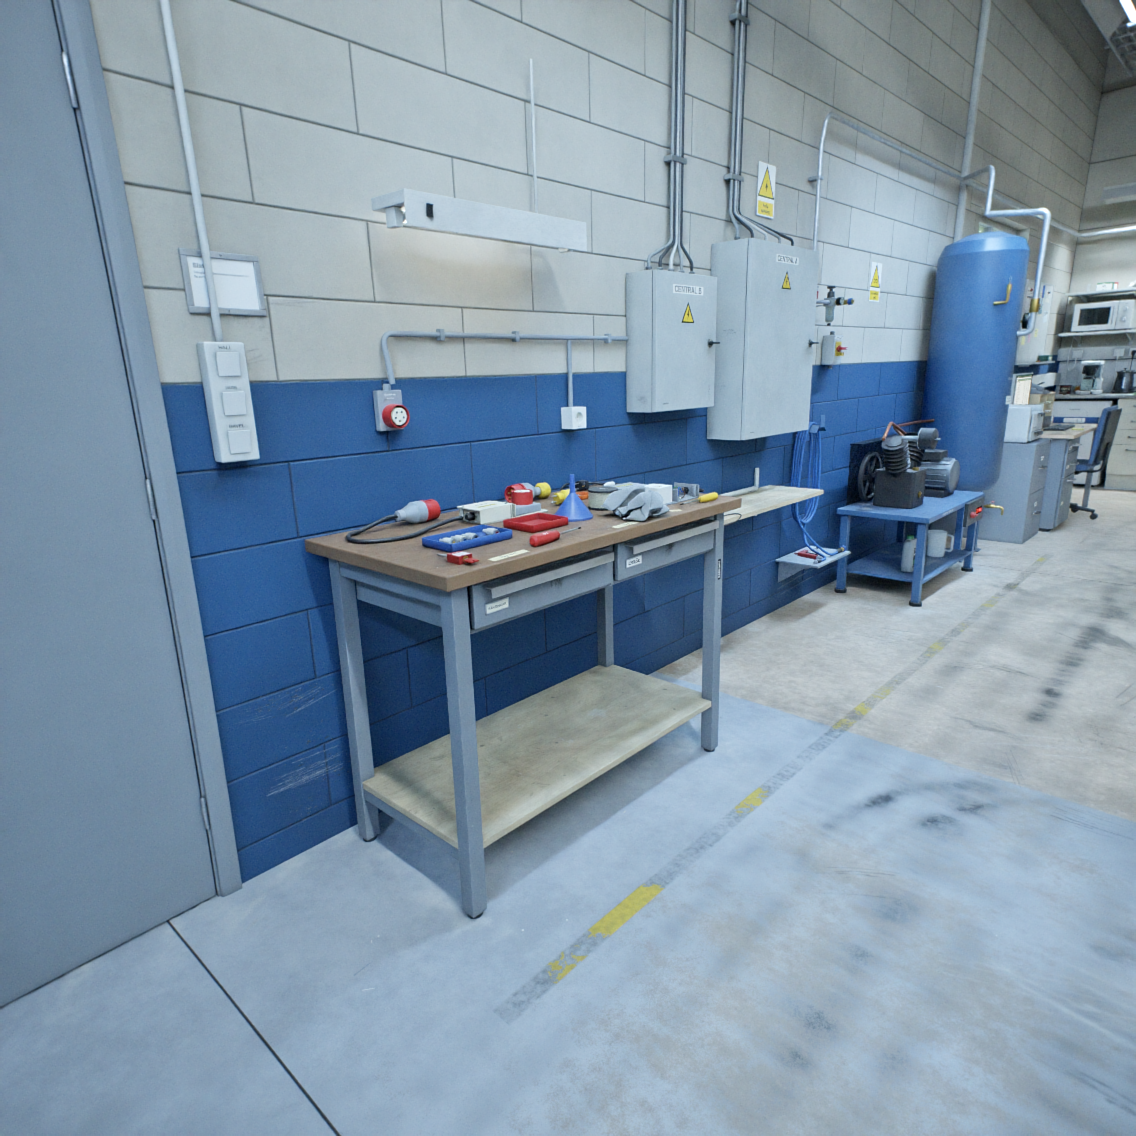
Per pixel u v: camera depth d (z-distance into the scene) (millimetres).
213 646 1843
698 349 2911
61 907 1694
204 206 1679
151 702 1760
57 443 1547
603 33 2481
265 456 1863
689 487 2425
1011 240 4498
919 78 4330
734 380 3156
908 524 5447
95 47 1488
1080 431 5695
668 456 3125
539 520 2097
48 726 1616
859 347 4342
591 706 2528
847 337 4204
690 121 2882
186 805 1859
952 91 4719
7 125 1422
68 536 1586
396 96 1976
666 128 2786
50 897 1675
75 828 1687
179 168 1633
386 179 1989
